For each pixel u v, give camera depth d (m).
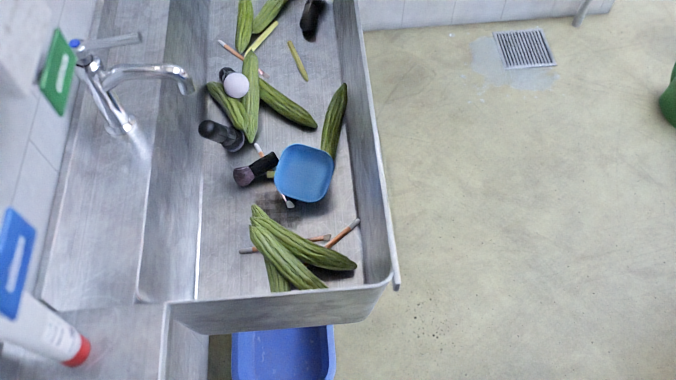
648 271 1.619
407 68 2.060
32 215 0.658
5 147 0.612
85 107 0.803
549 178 1.794
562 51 2.089
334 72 1.162
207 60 1.184
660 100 1.937
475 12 2.133
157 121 0.845
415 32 2.158
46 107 0.713
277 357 1.505
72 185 0.741
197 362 1.391
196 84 1.083
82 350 0.590
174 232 0.857
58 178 0.730
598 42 2.110
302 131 1.082
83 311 0.631
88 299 0.691
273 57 1.188
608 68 2.040
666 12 2.189
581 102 1.958
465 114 1.940
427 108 1.957
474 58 2.080
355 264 0.903
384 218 0.747
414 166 1.829
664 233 1.683
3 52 0.437
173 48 0.969
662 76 2.014
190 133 1.004
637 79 2.009
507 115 1.934
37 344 0.518
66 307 0.687
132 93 0.869
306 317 0.814
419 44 2.124
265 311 0.760
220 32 1.232
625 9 2.203
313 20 1.209
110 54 0.915
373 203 0.829
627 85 1.995
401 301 1.585
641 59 2.060
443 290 1.600
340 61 1.174
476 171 1.814
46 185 0.697
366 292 0.712
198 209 0.989
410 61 2.078
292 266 0.870
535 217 1.720
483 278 1.617
